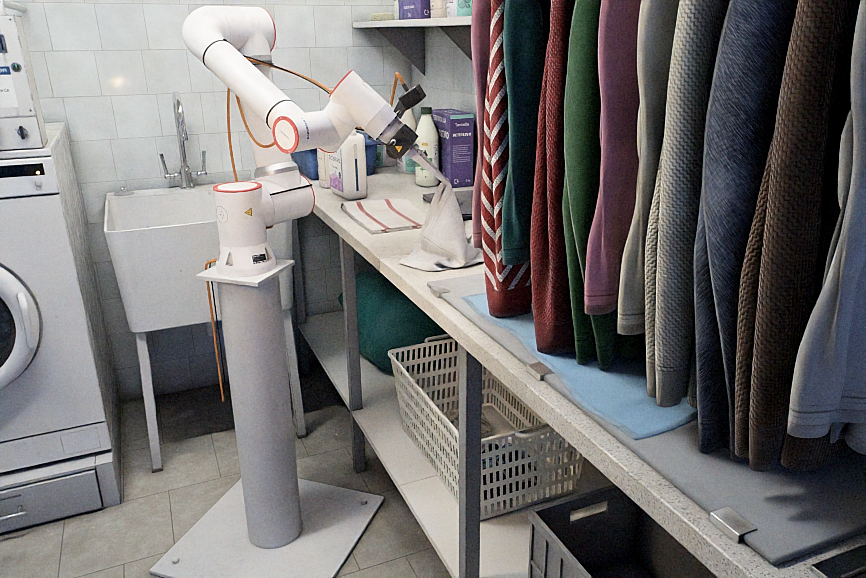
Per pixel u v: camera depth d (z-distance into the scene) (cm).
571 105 93.9
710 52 76.9
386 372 252.3
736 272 73.6
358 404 227.0
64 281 199.6
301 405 252.2
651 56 79.4
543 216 105.8
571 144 95.3
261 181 177.0
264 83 153.4
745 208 71.2
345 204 208.6
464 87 243.6
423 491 187.0
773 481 81.5
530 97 109.1
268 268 174.7
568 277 106.9
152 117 254.4
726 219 72.3
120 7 239.9
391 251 170.7
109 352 269.0
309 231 291.4
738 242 72.5
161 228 210.3
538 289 110.3
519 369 110.6
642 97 80.5
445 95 259.1
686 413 95.6
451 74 251.7
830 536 72.8
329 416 270.5
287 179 177.9
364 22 258.5
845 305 62.5
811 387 66.6
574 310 105.7
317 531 206.5
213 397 286.0
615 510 154.9
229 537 204.8
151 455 235.7
